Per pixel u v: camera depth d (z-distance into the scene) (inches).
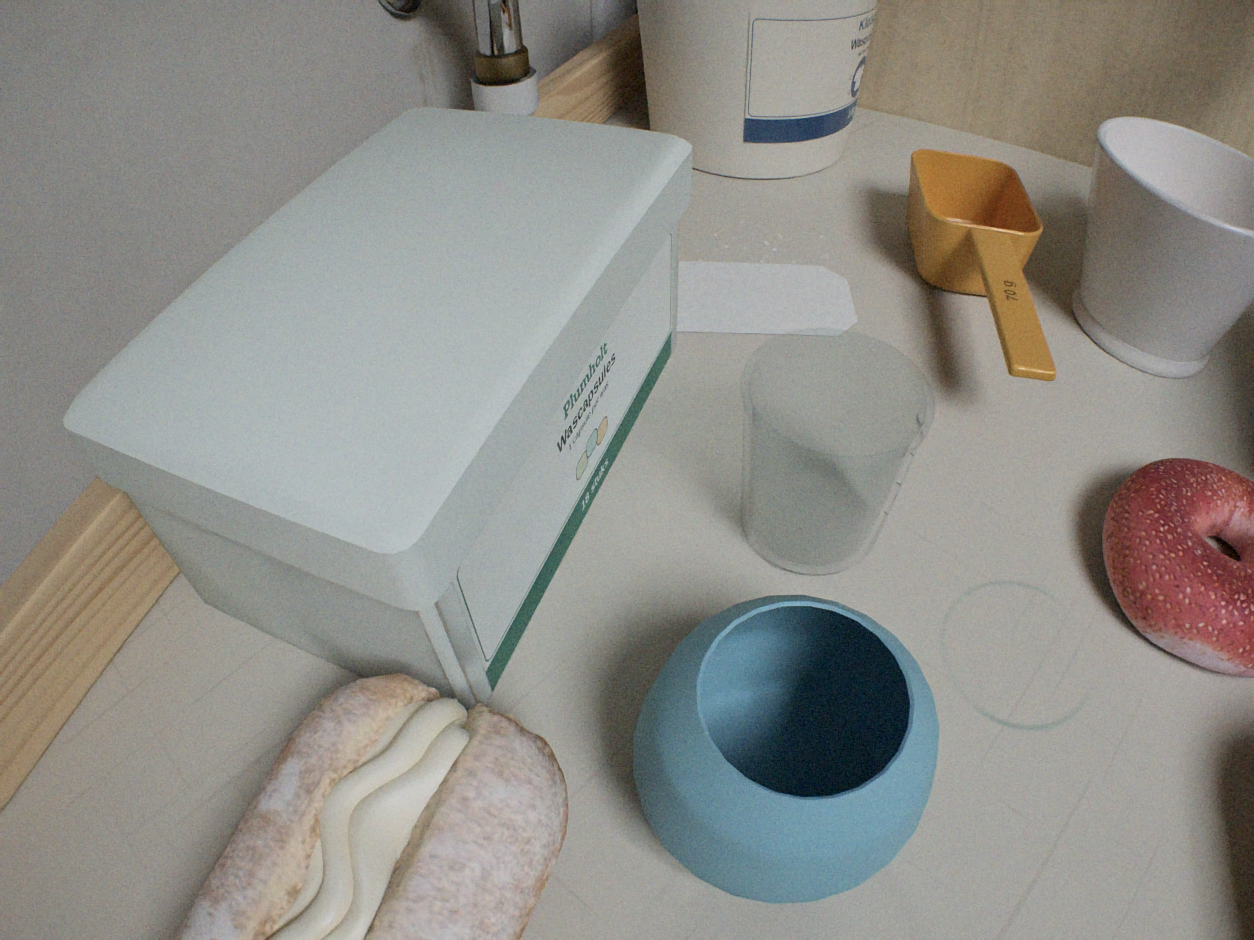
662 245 10.18
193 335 7.38
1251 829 6.85
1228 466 10.46
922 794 5.86
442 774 6.15
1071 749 7.79
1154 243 10.17
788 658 8.07
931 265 12.89
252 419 6.52
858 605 9.21
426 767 6.16
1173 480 9.03
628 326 9.72
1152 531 8.50
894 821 5.67
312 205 8.99
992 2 15.43
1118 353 12.02
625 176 9.08
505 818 5.94
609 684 8.65
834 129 15.48
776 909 6.94
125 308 10.32
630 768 7.99
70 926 6.54
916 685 6.12
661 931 6.84
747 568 9.62
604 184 8.96
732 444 10.99
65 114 8.24
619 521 10.15
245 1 10.28
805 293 13.25
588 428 9.29
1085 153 16.97
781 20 13.05
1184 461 9.38
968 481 10.44
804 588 9.40
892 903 6.88
